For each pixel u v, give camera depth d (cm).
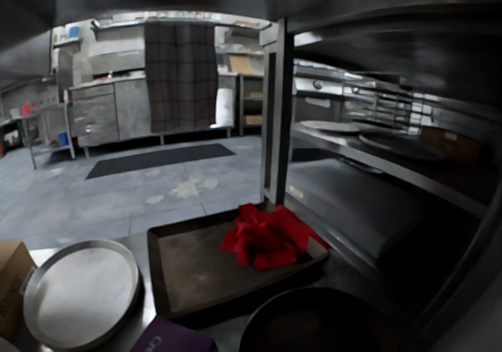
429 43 34.9
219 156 197.1
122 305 30.0
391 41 44.4
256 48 307.2
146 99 201.0
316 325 29.8
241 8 40.5
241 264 44.8
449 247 52.2
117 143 259.3
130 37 213.4
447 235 58.5
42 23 18.2
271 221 51.4
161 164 173.3
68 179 137.3
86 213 94.8
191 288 37.5
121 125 197.6
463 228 60.8
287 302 33.4
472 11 13.2
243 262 45.0
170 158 189.1
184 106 52.0
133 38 216.3
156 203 111.8
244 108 341.9
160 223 94.4
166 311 30.7
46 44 22.4
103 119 185.7
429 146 55.4
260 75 256.3
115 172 153.8
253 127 363.8
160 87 47.2
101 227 85.6
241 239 46.5
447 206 76.3
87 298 28.8
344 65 91.9
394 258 52.1
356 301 30.9
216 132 316.6
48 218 83.3
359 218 57.9
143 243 50.1
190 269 42.3
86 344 18.8
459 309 17.6
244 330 26.0
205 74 51.0
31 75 23.5
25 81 24.0
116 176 146.7
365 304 29.6
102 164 172.8
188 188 131.7
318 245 47.8
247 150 220.2
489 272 14.2
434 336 20.7
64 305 25.0
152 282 34.8
